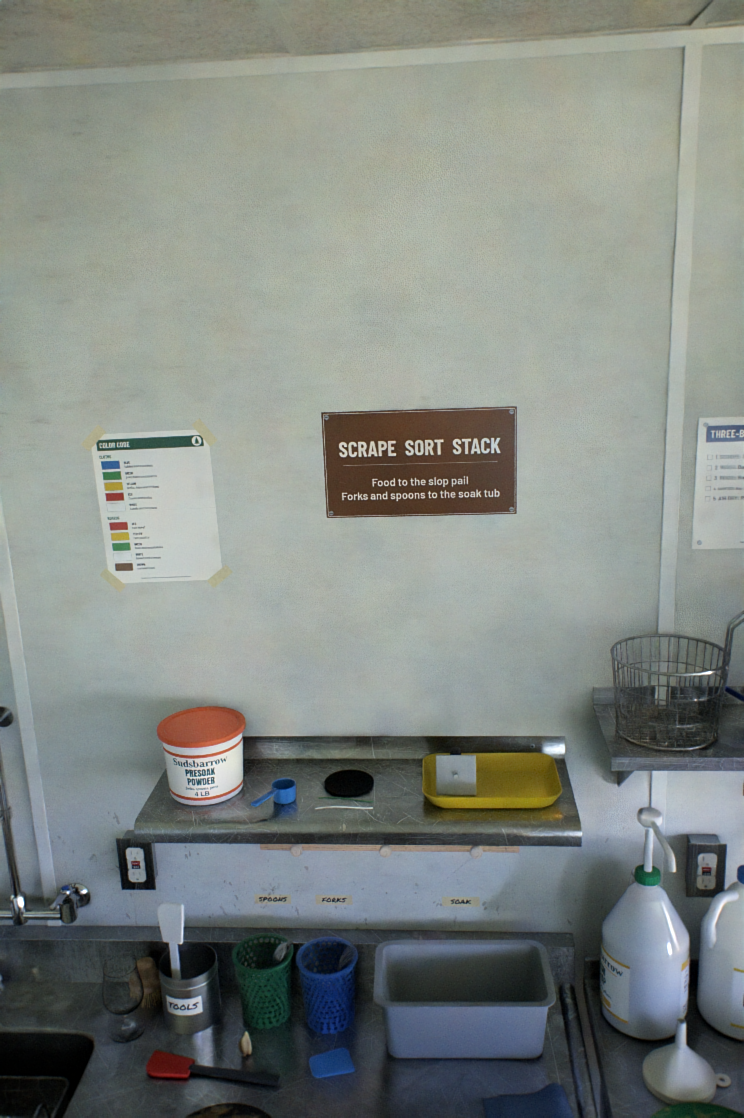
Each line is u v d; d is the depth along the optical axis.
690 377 1.657
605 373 1.666
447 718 1.860
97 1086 1.760
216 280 1.676
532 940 1.894
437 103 1.575
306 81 1.582
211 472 1.767
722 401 1.663
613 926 1.784
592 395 1.677
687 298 1.619
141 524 1.804
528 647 1.809
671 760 1.610
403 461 1.732
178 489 1.781
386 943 1.903
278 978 1.857
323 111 1.591
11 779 1.972
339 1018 1.893
